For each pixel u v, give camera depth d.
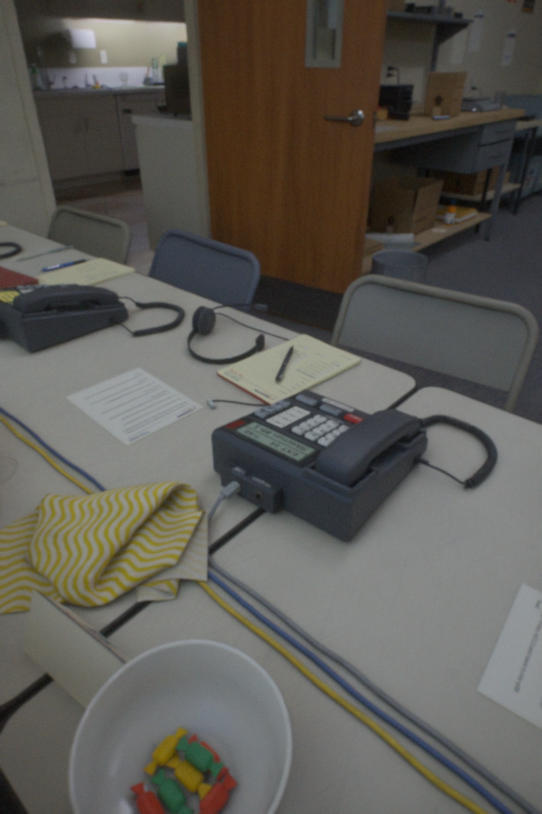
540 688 0.463
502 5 4.449
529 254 3.875
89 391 0.872
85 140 5.658
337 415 0.745
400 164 3.785
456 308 1.227
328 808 0.389
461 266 3.649
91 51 5.964
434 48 3.859
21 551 0.578
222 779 0.399
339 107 2.219
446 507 0.650
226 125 2.564
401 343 1.290
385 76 3.613
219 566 0.569
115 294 1.074
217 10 2.332
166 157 3.110
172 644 0.426
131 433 0.775
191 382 0.899
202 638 0.503
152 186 3.302
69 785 0.343
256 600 0.538
